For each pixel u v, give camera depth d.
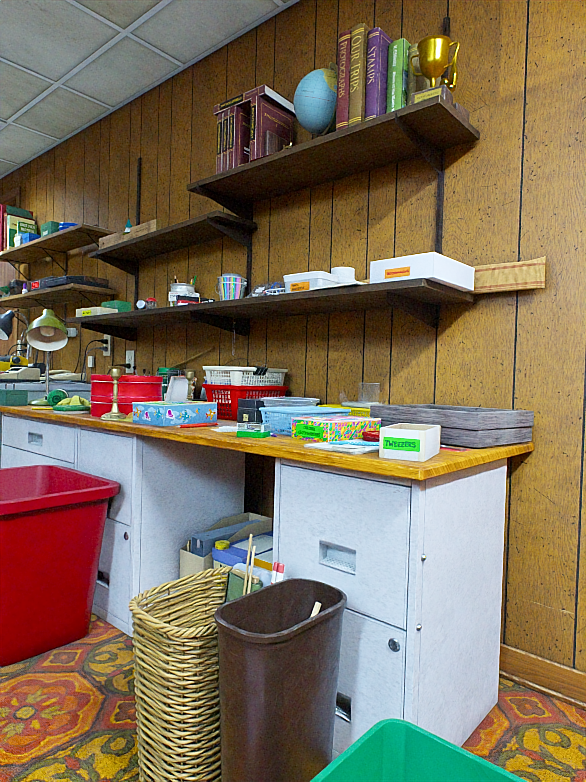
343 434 1.246
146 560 1.616
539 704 1.312
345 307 1.672
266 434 1.300
